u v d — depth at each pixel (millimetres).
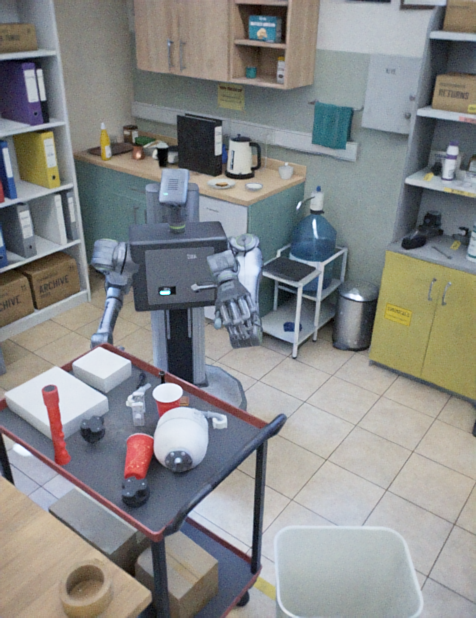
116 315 2452
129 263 2073
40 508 1334
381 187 3194
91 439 1521
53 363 3234
